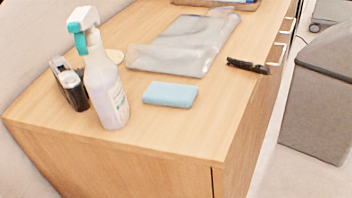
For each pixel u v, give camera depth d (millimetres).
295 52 2463
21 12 529
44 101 613
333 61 1206
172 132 584
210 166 567
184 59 757
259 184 1555
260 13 984
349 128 1426
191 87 646
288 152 1719
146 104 632
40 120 573
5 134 605
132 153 579
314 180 1602
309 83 1343
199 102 649
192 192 668
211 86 690
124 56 738
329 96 1344
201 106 641
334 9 2484
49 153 652
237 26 904
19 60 592
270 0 1074
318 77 1297
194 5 983
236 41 839
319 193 1548
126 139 561
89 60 452
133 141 559
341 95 1311
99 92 490
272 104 1612
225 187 668
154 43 803
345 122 1411
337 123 1438
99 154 607
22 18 544
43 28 635
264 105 1141
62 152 634
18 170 673
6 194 629
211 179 611
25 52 603
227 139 584
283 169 1634
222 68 742
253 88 699
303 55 1250
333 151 1590
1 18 463
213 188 655
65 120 580
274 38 869
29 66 634
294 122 1566
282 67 1671
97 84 478
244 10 981
